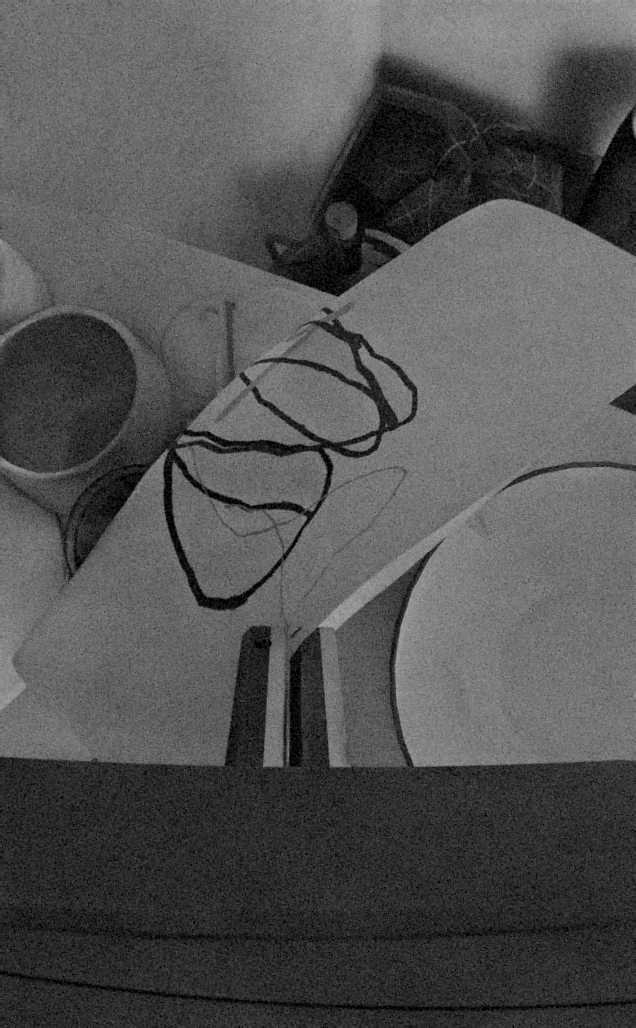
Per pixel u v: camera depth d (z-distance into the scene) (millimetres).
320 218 1325
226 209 975
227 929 74
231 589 189
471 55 1192
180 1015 65
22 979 67
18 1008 64
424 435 173
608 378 177
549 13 1038
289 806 88
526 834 84
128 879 77
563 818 86
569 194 1316
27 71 525
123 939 73
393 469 169
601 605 334
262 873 79
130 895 75
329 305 222
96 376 364
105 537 221
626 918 75
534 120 1275
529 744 325
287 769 94
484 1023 65
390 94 1356
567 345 187
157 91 702
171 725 190
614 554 331
